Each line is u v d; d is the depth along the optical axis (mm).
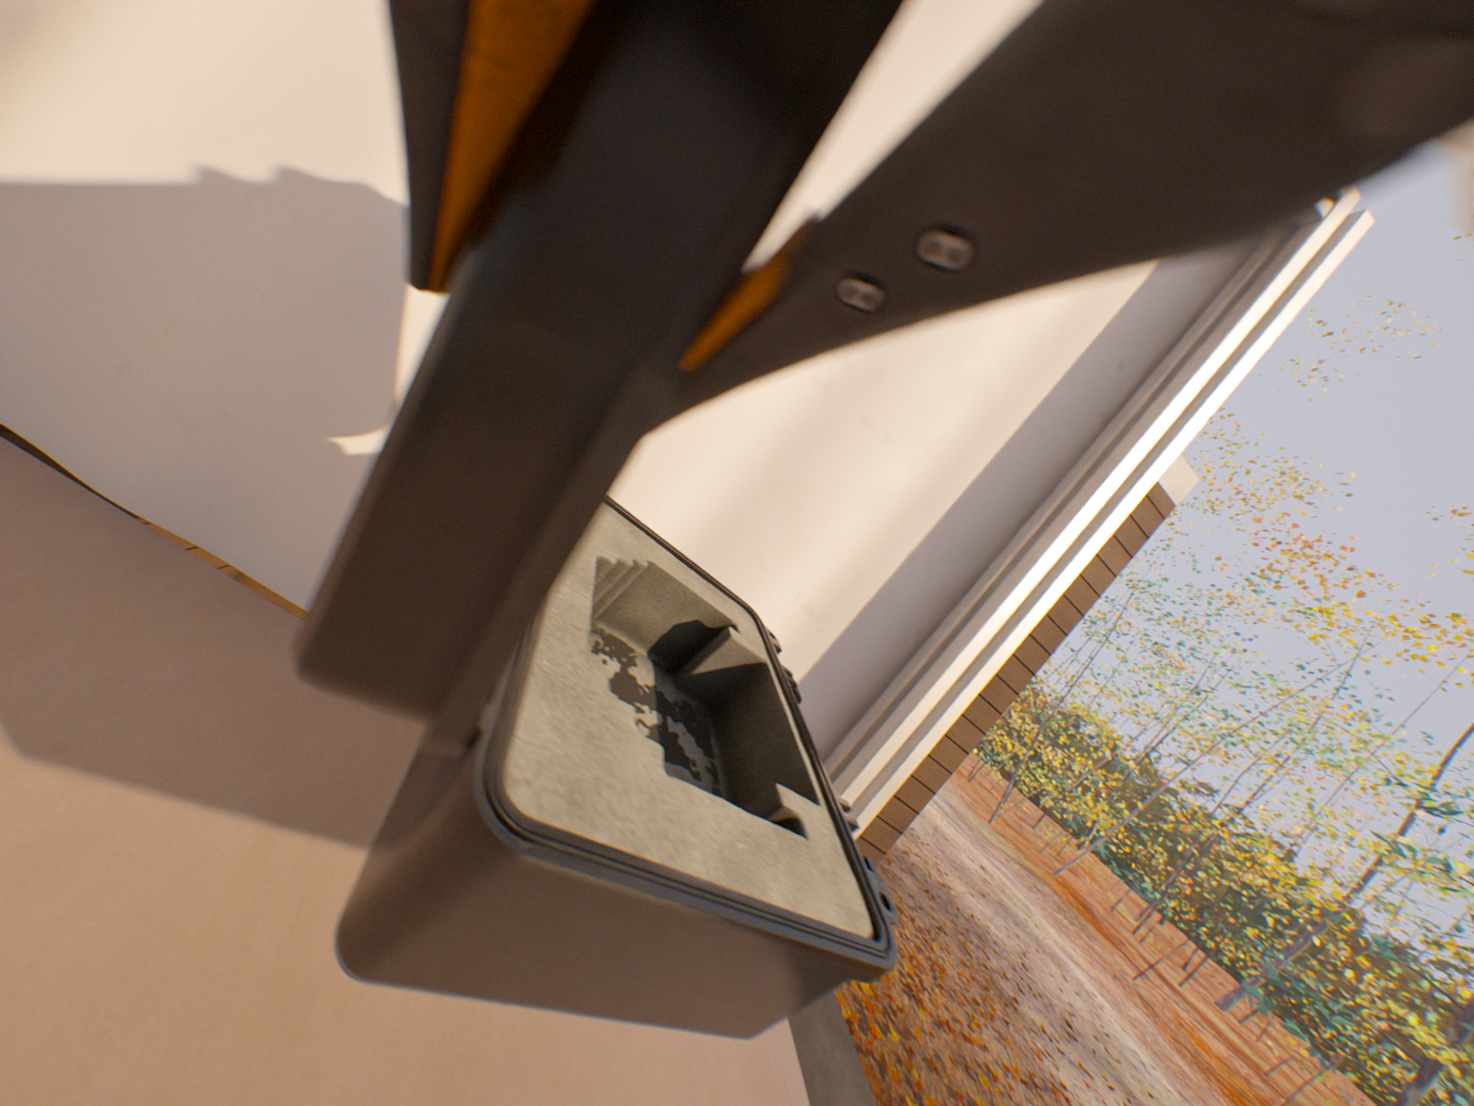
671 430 351
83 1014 139
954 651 381
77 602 230
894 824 2003
